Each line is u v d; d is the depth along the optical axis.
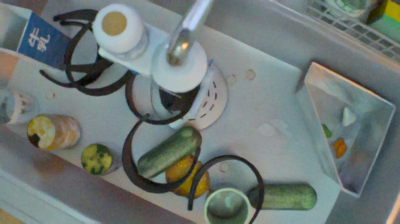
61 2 0.740
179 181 0.679
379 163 0.627
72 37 0.737
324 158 0.679
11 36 0.608
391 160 0.591
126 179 0.727
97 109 0.732
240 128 0.733
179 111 0.737
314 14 0.536
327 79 0.660
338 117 0.726
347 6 0.459
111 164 0.637
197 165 0.720
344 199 0.699
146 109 0.733
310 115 0.674
